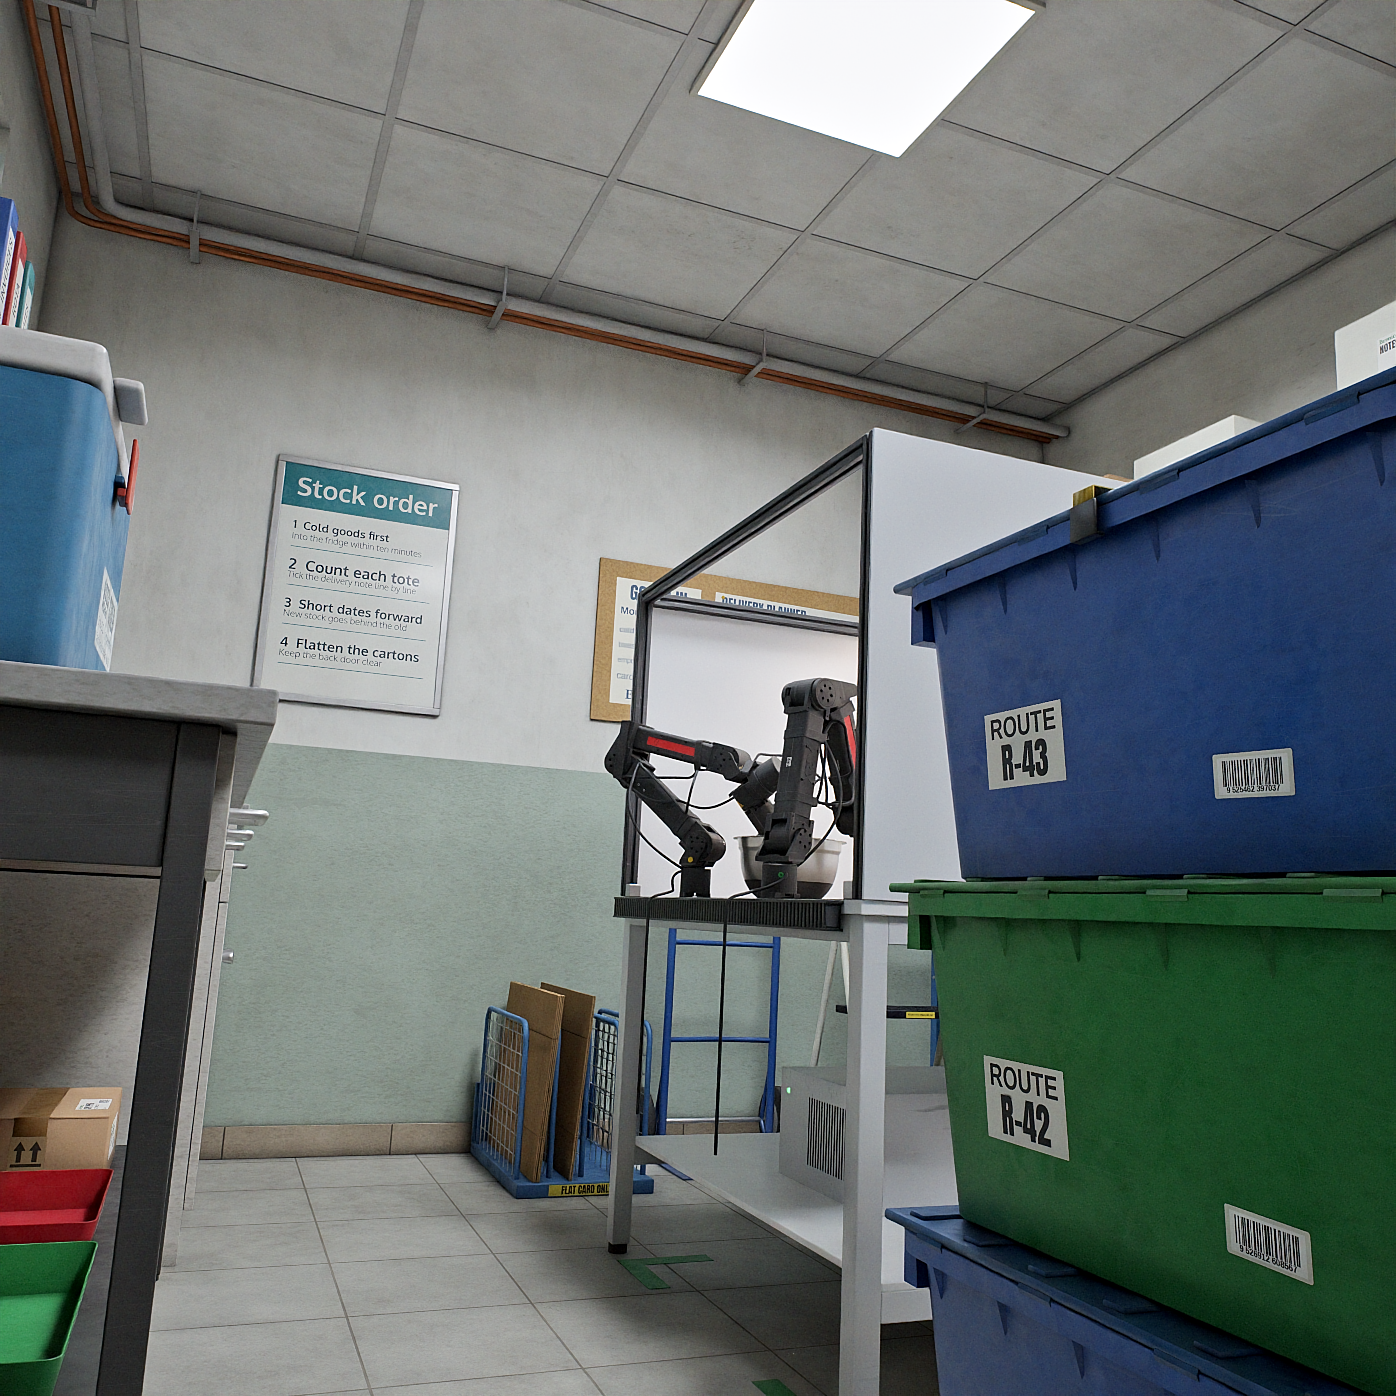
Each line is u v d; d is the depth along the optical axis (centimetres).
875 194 332.7
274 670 351.7
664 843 278.4
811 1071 231.2
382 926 353.4
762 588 416.3
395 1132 345.4
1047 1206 99.7
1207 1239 83.8
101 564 125.0
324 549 362.3
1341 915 72.5
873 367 435.6
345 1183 307.1
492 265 378.6
